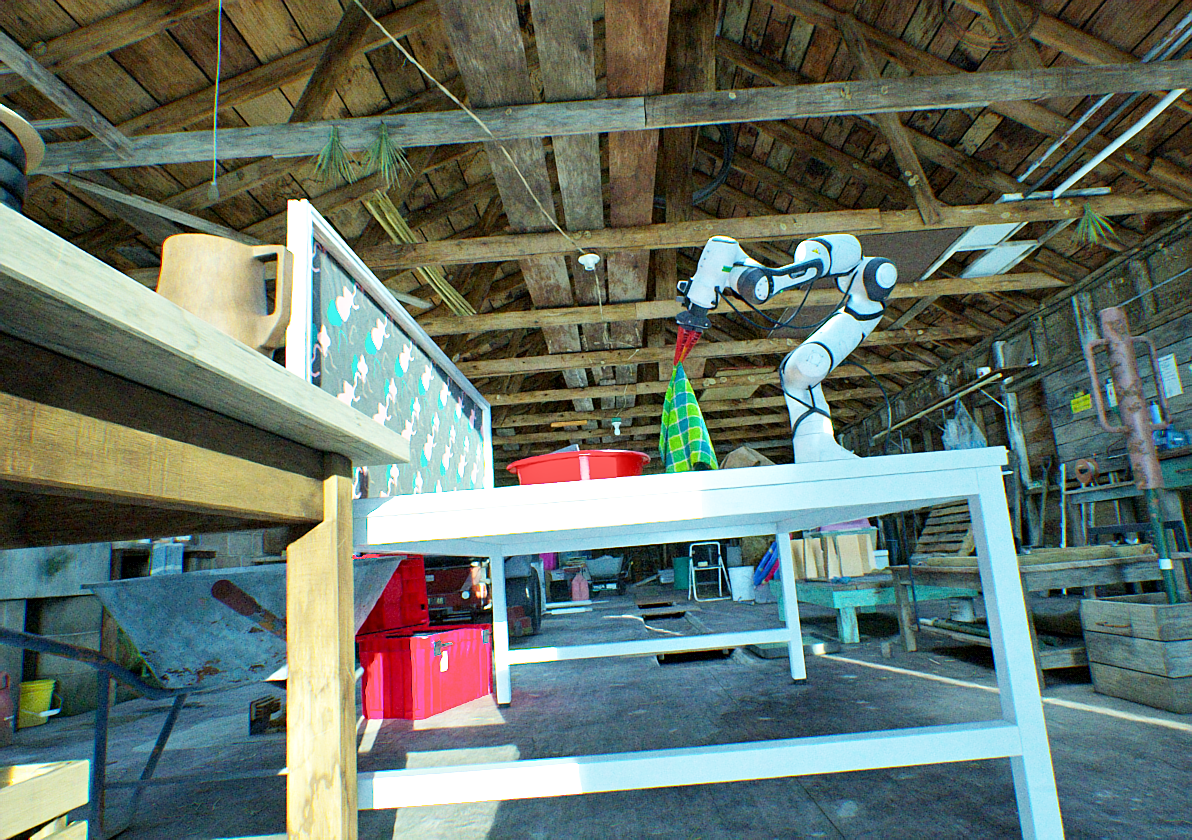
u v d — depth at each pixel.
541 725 2.586
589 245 4.134
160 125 3.655
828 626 4.985
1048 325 5.736
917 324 7.256
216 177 4.311
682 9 3.143
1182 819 1.302
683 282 1.985
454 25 2.514
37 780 0.688
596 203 3.848
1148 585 4.942
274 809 1.827
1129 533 4.903
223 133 2.955
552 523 1.295
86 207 4.072
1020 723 1.216
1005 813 1.412
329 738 0.942
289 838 0.919
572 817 1.605
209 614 1.758
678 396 1.997
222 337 0.624
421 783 1.216
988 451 1.294
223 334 0.626
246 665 1.791
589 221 4.042
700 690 3.015
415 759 2.233
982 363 6.806
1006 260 5.185
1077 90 2.992
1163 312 4.540
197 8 3.140
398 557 2.306
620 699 2.962
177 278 0.792
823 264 1.952
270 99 3.948
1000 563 1.267
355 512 1.295
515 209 3.844
